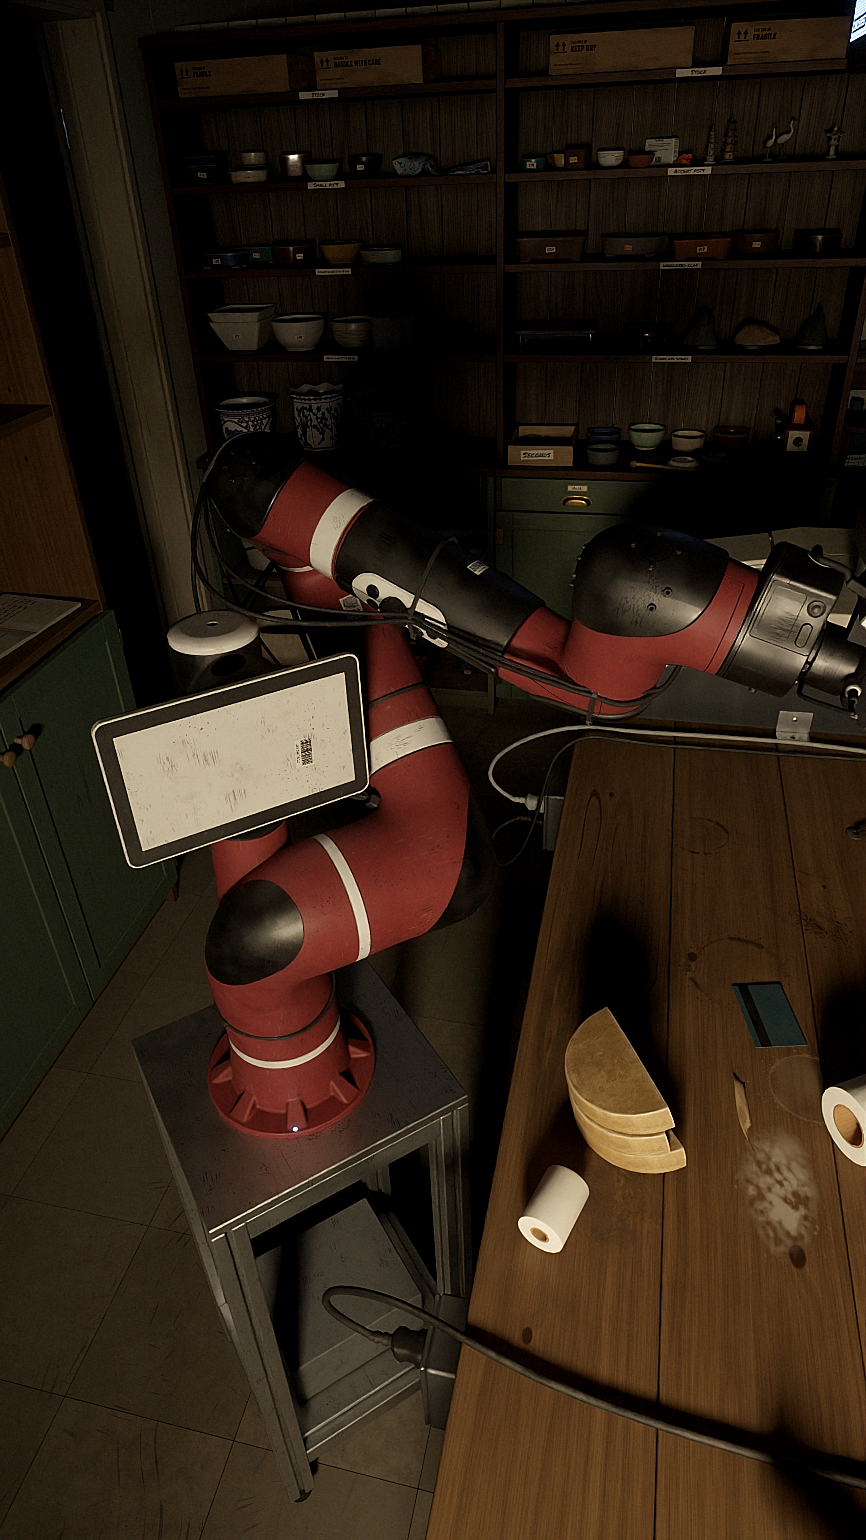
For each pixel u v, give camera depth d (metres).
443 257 2.887
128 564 3.234
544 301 2.928
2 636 1.935
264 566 3.344
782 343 2.775
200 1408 1.546
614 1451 0.686
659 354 2.708
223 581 3.330
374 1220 1.542
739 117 2.568
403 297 3.014
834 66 2.268
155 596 3.285
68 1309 1.688
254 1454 1.488
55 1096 2.075
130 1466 1.480
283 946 0.898
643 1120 0.814
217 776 0.894
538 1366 0.736
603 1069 0.864
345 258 2.847
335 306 3.076
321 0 3.844
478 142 2.737
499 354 2.798
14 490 1.998
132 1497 1.446
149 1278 1.729
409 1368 1.448
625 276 2.840
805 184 2.616
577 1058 0.886
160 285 2.844
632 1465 0.678
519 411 3.127
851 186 2.595
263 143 2.863
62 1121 2.020
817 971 1.068
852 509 5.025
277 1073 1.088
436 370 3.115
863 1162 0.850
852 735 1.477
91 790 2.110
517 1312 0.770
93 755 2.105
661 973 1.075
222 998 1.006
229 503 0.905
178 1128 1.116
